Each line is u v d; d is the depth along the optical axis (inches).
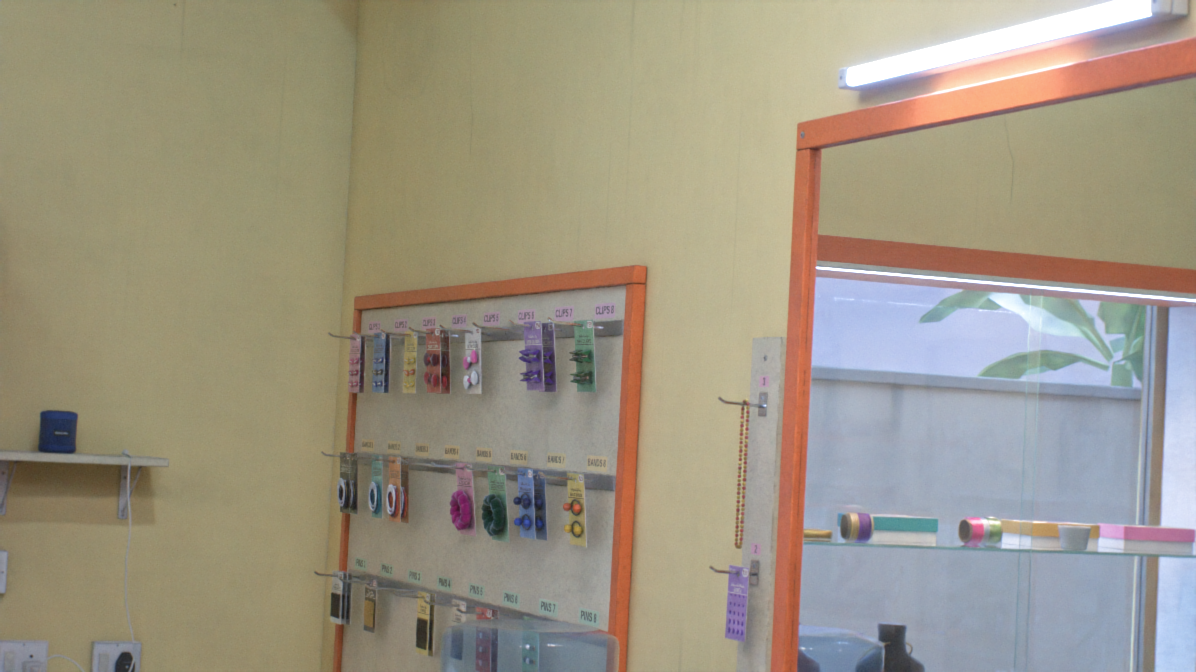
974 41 111.14
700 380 139.50
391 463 183.22
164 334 201.33
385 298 193.22
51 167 197.73
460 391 176.21
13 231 196.36
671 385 143.21
